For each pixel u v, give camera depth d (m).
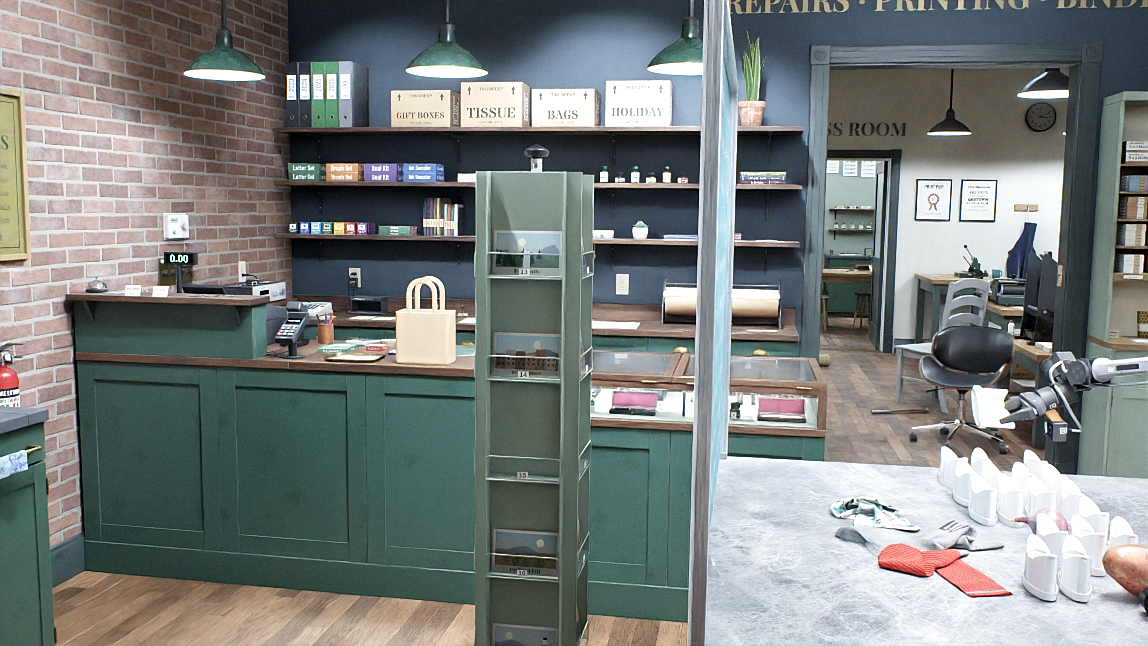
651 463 3.633
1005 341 6.574
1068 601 1.740
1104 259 4.962
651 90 5.235
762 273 5.468
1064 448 5.266
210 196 5.014
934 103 10.516
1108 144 4.951
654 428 3.609
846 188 14.750
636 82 5.243
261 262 5.573
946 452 2.513
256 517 3.945
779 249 5.438
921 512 2.256
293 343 3.856
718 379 2.355
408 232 5.567
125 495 4.039
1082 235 5.139
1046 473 2.339
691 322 5.517
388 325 5.373
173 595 3.852
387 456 3.819
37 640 2.987
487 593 2.051
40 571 2.984
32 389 3.789
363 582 3.877
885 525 2.118
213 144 5.025
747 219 5.451
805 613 1.679
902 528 2.065
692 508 1.422
